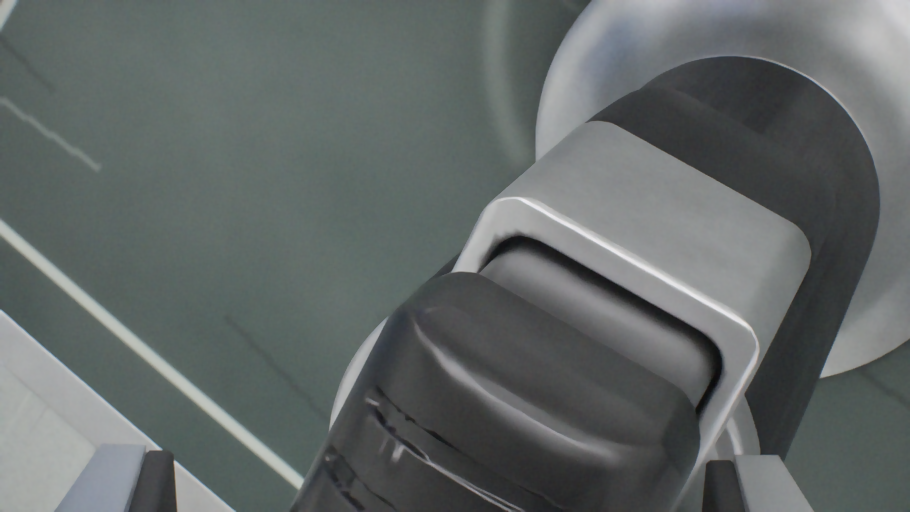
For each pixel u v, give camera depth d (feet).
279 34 0.839
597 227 0.393
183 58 0.859
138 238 0.896
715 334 0.385
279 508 0.915
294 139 0.852
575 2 0.787
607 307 0.381
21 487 0.969
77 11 0.871
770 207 0.450
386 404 0.337
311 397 0.889
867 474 0.805
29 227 0.917
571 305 0.375
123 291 0.908
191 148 0.872
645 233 0.401
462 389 0.327
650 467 0.325
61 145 0.896
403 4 0.814
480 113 0.817
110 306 0.914
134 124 0.878
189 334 0.903
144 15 0.859
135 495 0.407
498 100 0.813
